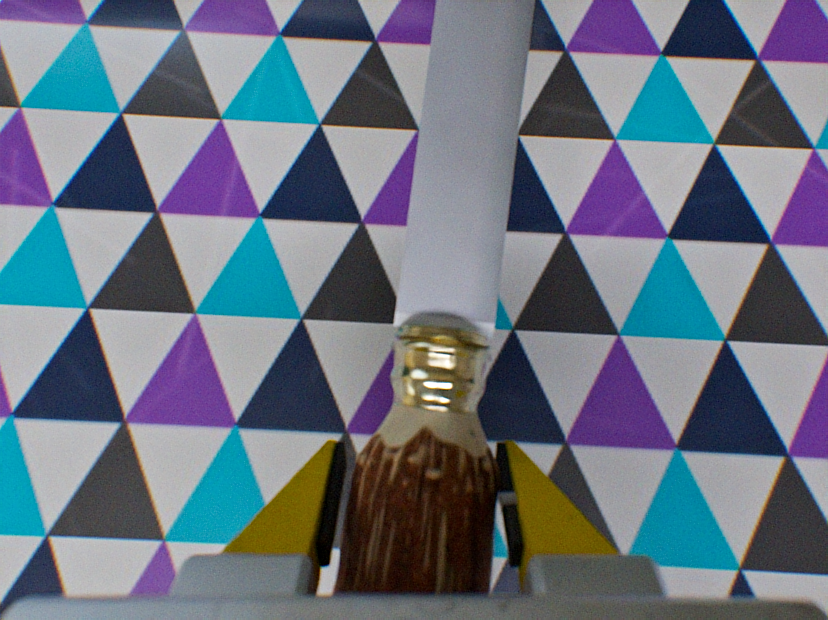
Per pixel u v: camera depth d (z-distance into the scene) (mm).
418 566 97
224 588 81
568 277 225
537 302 223
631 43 247
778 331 222
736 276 226
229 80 240
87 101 238
